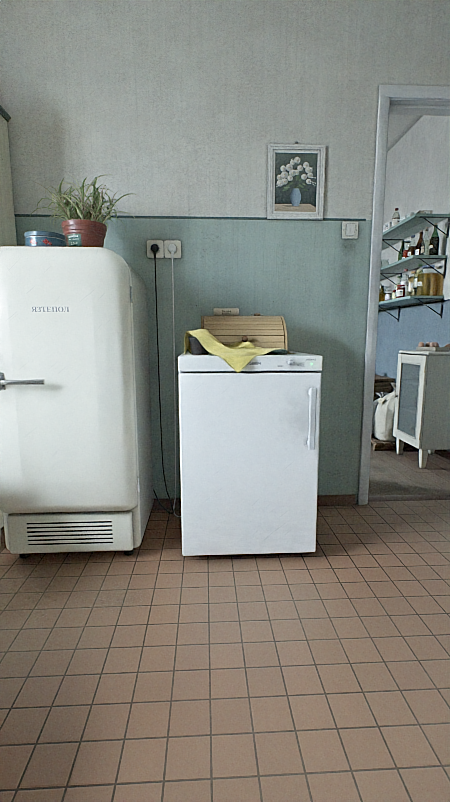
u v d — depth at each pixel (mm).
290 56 1992
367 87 2031
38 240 1613
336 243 2141
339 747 962
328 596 1525
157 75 1975
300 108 2030
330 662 1215
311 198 2093
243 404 1631
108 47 1946
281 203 2089
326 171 2083
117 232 2078
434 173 3419
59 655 1243
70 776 900
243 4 1946
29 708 1065
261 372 1629
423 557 1794
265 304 2172
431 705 1072
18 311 1530
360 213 2123
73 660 1224
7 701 1086
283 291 2166
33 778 896
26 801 851
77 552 1841
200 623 1382
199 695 1103
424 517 2193
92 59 1950
